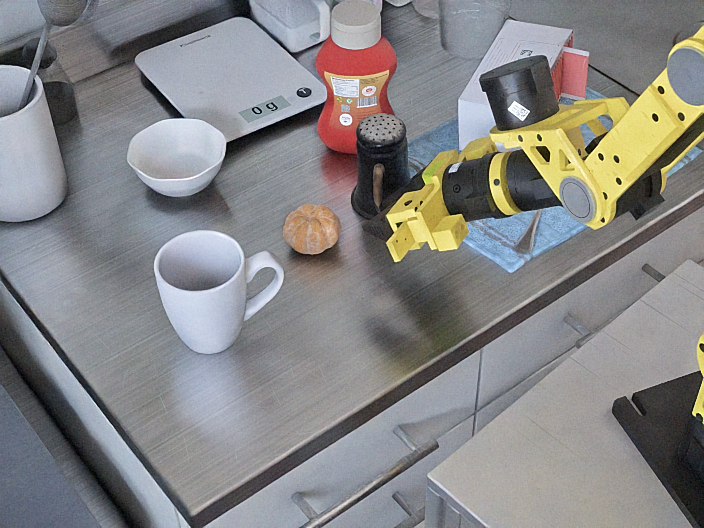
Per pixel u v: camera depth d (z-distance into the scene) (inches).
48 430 50.83
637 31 56.87
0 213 47.04
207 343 41.09
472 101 47.93
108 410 40.36
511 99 37.28
